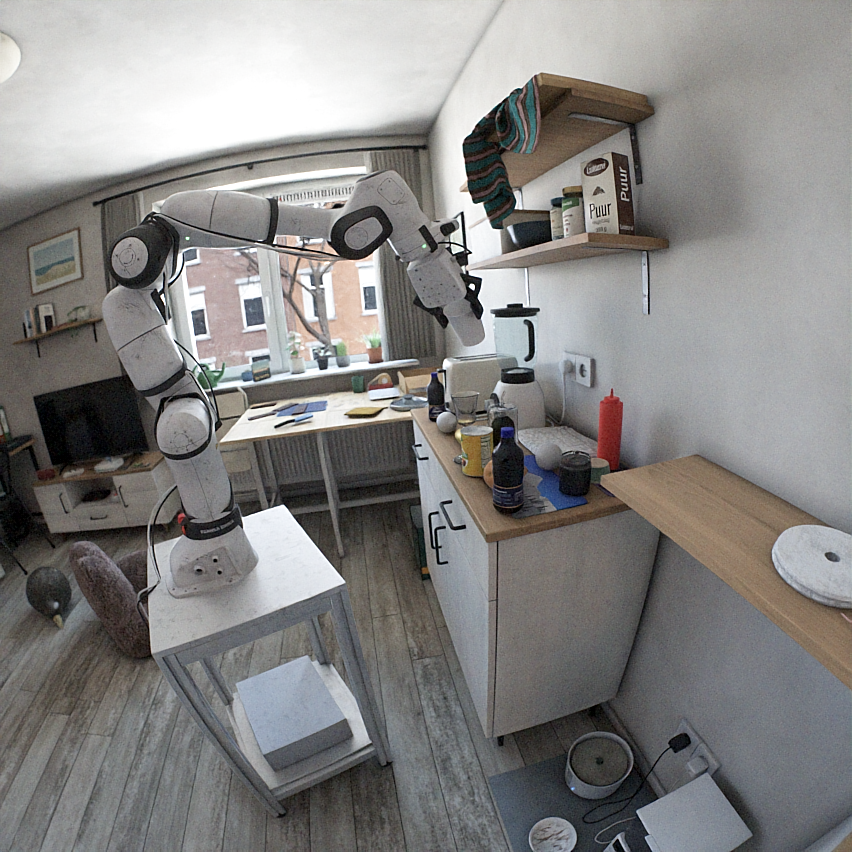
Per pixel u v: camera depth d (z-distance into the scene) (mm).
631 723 950
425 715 1189
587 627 879
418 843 756
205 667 1024
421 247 718
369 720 909
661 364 787
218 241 623
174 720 1113
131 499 2281
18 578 1820
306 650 1503
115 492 2466
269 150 2183
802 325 434
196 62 1082
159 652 581
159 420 648
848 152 272
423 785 936
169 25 806
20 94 768
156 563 772
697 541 460
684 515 522
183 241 602
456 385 1395
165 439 624
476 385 1398
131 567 1726
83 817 655
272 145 2155
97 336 2301
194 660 624
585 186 705
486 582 790
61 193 1792
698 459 689
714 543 448
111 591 1313
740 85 387
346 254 697
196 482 718
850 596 271
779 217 423
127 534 2426
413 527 1952
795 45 263
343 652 843
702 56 425
